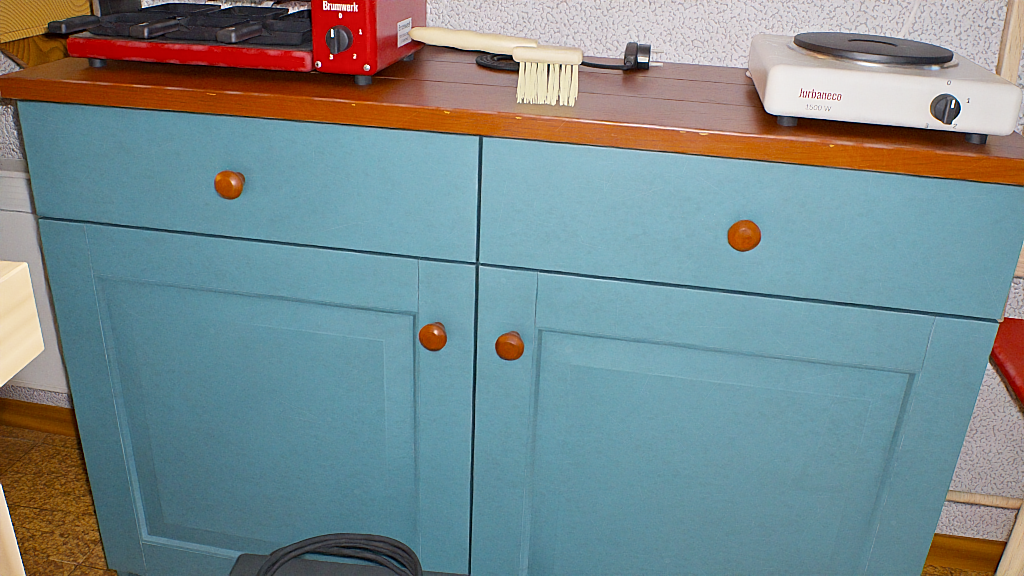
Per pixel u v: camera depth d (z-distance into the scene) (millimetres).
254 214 1048
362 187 1008
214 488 1241
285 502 1226
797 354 994
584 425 1085
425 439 1136
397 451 1158
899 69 911
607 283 1001
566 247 992
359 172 1001
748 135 894
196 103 990
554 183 964
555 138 932
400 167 990
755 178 922
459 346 1070
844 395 1006
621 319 1016
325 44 1006
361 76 1032
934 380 976
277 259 1068
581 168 952
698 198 942
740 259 961
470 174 978
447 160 976
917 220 908
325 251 1051
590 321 1025
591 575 1179
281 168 1017
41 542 1502
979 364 958
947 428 997
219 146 1020
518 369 1068
